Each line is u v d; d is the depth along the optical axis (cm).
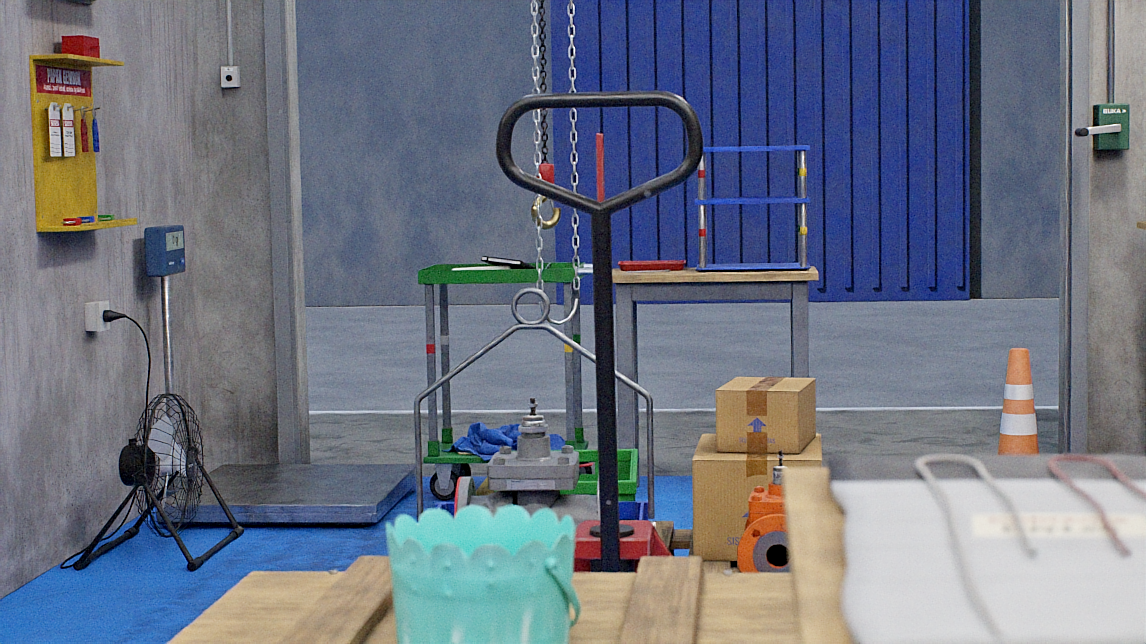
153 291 576.0
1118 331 594.2
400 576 170.8
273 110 605.2
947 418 730.3
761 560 360.7
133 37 558.8
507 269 563.3
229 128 615.9
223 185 618.0
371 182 1333.7
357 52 1325.3
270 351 622.1
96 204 522.3
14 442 464.4
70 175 502.2
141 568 487.6
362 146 1331.7
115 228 541.5
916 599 92.4
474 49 1317.0
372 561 207.1
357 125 1330.6
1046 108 1282.4
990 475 126.9
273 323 621.0
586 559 318.6
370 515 531.6
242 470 593.5
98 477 524.9
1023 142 1286.2
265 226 618.0
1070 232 592.0
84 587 466.5
